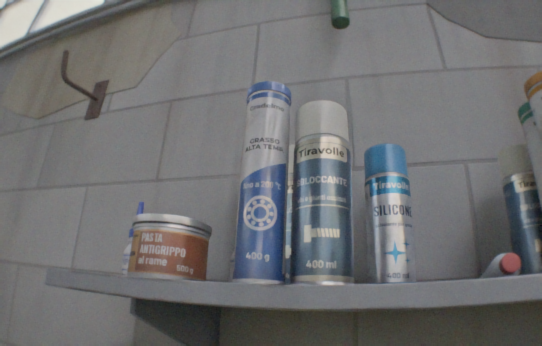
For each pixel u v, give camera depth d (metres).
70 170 0.792
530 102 0.363
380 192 0.451
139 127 0.777
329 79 0.689
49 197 0.780
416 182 0.567
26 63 1.069
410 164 0.581
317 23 0.757
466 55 0.630
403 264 0.409
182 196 0.675
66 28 1.018
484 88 0.595
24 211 0.790
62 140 0.843
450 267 0.502
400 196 0.443
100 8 1.000
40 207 0.777
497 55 0.613
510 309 0.452
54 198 0.773
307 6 0.787
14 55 1.137
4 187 0.851
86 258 0.682
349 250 0.332
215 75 0.774
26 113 0.944
